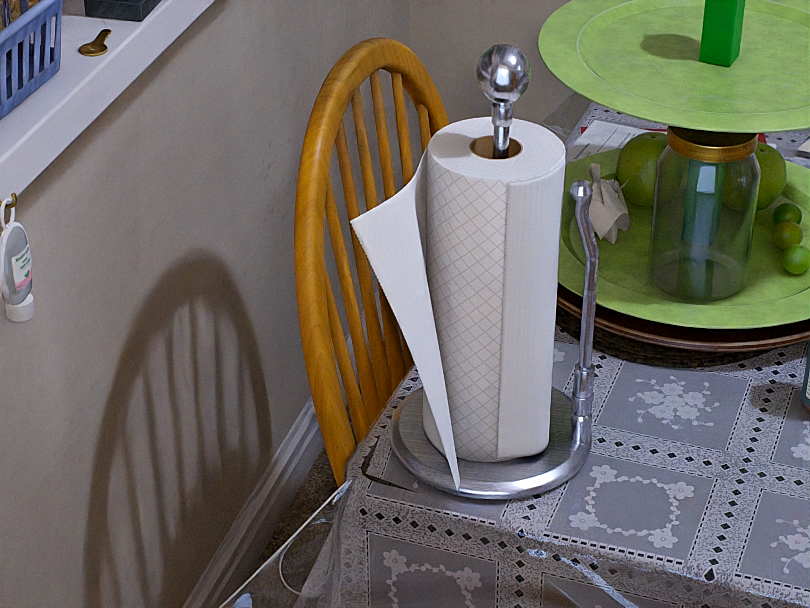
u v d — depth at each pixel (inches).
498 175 55.20
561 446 61.65
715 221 70.92
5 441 70.49
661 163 72.38
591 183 74.88
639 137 73.15
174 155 82.35
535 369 59.07
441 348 59.20
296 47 96.30
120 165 76.74
